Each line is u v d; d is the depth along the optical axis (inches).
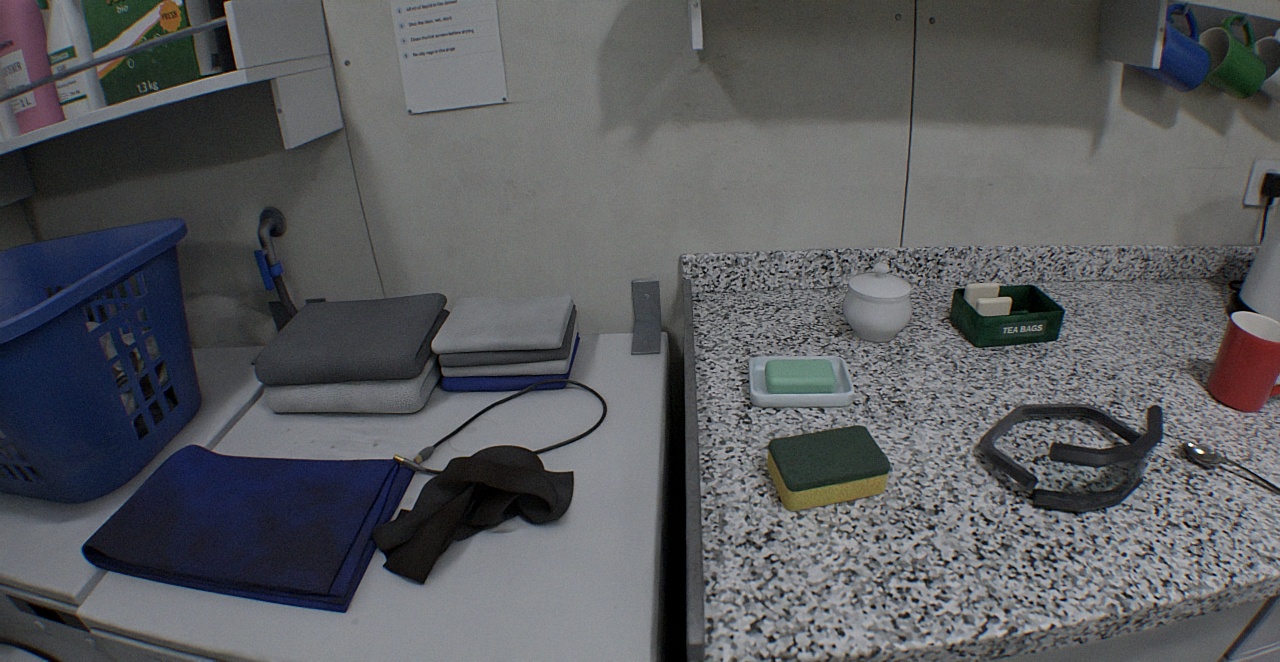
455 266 36.49
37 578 19.14
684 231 34.90
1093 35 27.82
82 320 21.86
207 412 31.10
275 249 36.37
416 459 26.29
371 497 23.31
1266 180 29.64
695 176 33.34
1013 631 14.68
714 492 21.27
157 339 27.16
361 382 29.67
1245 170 30.32
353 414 30.43
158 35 24.57
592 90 31.31
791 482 19.58
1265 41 25.43
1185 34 24.99
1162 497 17.95
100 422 23.26
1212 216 32.06
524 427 28.80
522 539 22.34
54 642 21.71
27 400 19.82
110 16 23.95
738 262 35.04
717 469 22.36
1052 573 16.15
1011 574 16.43
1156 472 19.10
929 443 22.48
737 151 32.57
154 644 18.11
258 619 18.61
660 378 31.92
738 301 34.82
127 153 33.22
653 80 30.94
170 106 31.76
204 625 18.13
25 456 21.36
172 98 23.87
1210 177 30.85
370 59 30.63
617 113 31.86
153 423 27.04
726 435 24.12
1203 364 24.88
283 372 28.89
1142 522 17.16
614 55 30.39
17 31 24.30
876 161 32.36
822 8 28.67
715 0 28.82
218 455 26.22
